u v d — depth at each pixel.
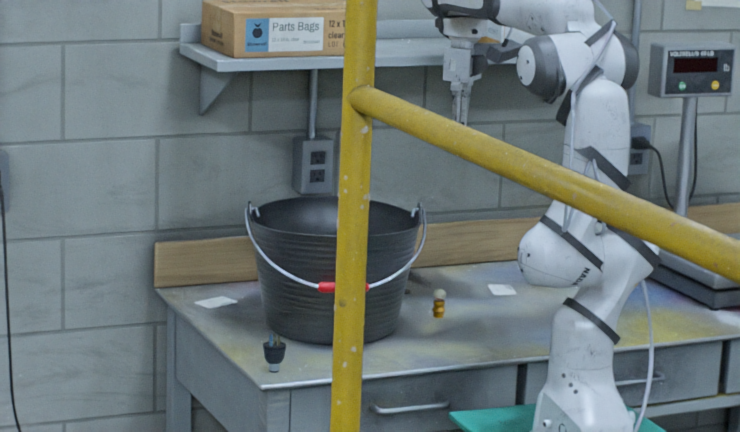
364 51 1.300
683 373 3.497
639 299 3.712
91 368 3.658
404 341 3.366
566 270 2.911
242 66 3.351
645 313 3.612
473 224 3.917
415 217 3.426
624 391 3.446
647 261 2.971
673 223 0.925
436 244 3.890
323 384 3.131
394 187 3.854
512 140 3.950
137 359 3.697
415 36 3.746
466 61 3.380
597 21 3.969
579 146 2.893
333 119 3.755
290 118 3.713
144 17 3.527
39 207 3.529
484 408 3.317
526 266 2.923
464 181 3.923
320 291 3.244
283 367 3.183
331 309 3.283
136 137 3.580
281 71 3.679
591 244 2.920
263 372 3.151
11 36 3.422
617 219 0.972
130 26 3.519
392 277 3.282
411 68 3.803
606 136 2.879
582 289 3.026
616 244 2.942
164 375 3.731
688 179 3.944
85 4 3.469
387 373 3.181
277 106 3.694
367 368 3.198
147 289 3.669
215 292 3.635
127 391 3.704
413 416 3.256
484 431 3.060
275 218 3.488
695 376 3.512
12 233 3.518
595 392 2.970
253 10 3.384
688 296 3.754
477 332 3.441
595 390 2.973
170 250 3.631
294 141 3.721
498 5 3.091
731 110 4.184
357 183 1.324
